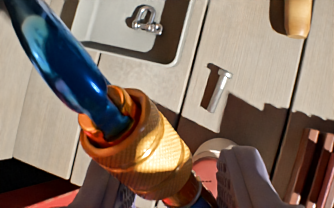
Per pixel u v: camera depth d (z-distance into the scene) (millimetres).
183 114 389
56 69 59
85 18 414
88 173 87
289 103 390
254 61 371
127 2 414
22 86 438
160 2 402
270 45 367
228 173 85
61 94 59
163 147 69
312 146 307
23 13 67
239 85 374
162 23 400
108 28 419
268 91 365
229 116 375
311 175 320
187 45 394
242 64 375
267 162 360
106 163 66
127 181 72
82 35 417
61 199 559
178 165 75
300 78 357
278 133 359
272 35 367
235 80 376
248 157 90
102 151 64
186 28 369
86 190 78
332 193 298
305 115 353
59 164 429
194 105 386
